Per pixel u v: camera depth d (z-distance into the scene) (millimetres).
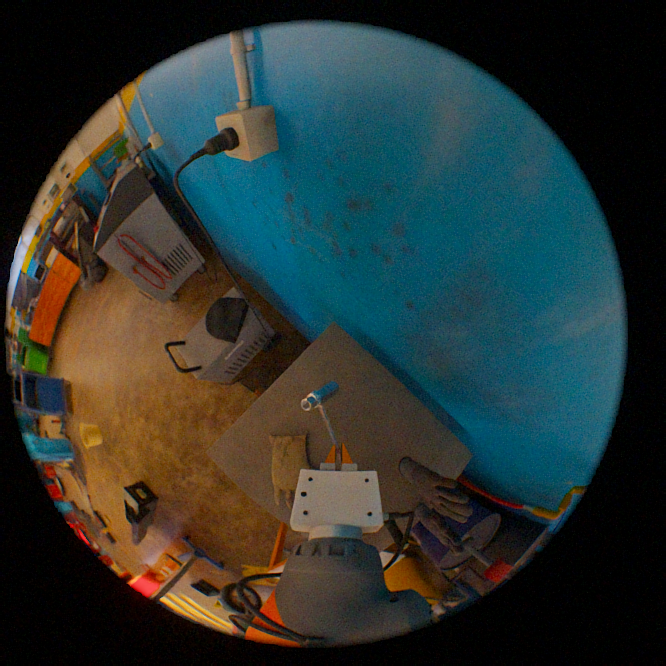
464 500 159
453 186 102
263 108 116
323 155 166
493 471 409
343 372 455
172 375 1223
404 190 144
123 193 436
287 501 343
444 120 55
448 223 136
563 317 70
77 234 844
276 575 82
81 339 1275
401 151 108
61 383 887
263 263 713
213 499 962
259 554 804
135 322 1341
